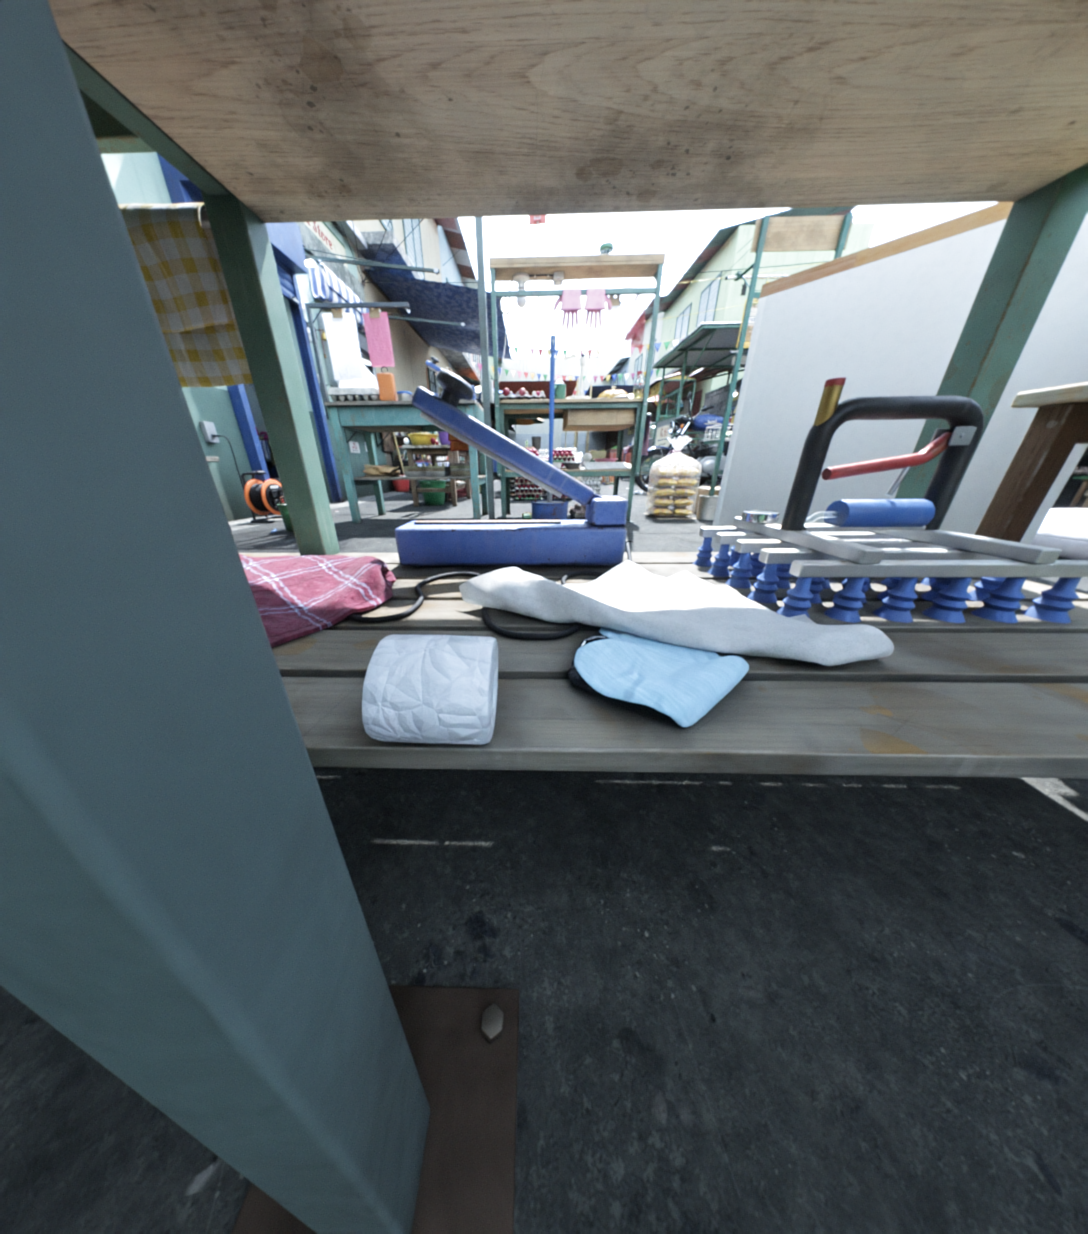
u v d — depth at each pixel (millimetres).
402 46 253
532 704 216
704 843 343
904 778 412
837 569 310
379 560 417
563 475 468
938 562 309
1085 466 2782
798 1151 189
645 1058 219
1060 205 382
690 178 372
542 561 492
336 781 414
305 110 298
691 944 271
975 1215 173
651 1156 188
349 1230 147
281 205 405
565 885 310
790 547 398
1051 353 764
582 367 2030
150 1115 201
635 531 1949
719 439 2192
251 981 71
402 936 277
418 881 314
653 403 10733
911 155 347
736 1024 232
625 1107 203
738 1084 210
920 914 288
